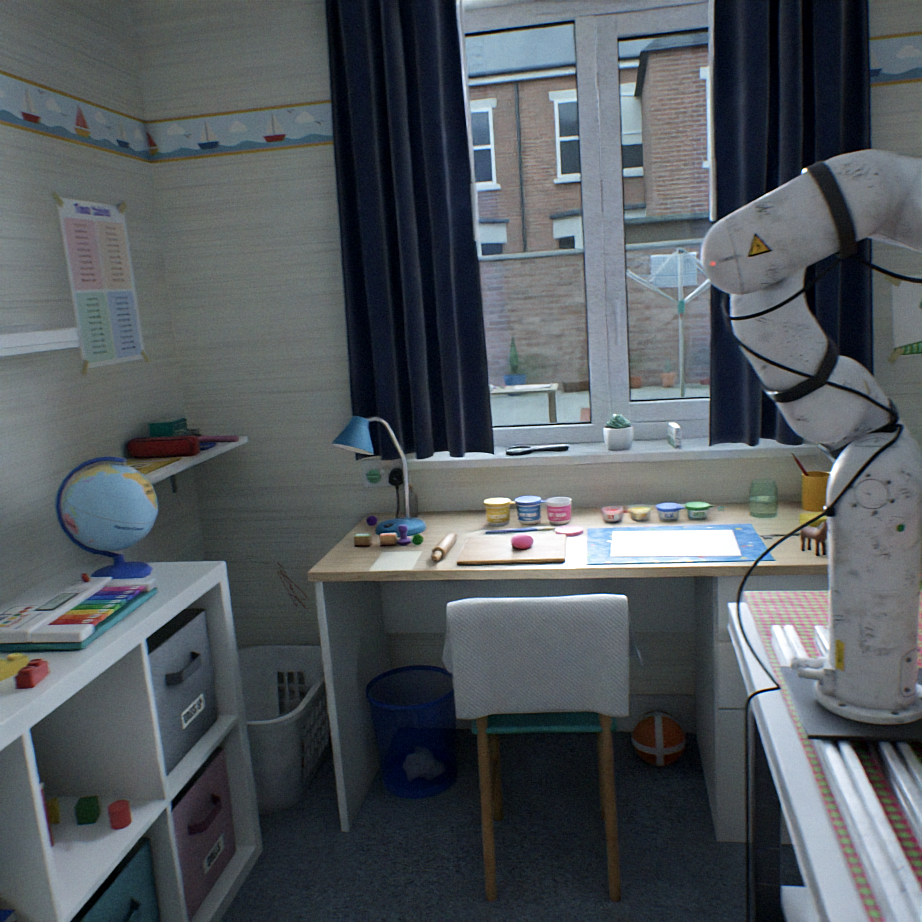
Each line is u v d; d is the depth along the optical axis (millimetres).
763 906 1563
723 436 2354
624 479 2491
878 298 2281
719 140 2220
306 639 2765
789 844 2065
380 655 2588
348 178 2393
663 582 2462
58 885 1495
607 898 1928
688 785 2334
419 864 2090
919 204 823
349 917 1927
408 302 2343
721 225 899
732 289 912
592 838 2140
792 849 2046
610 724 1856
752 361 995
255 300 2563
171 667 1846
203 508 2730
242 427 2652
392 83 2229
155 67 2470
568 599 1795
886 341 2299
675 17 2364
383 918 1916
